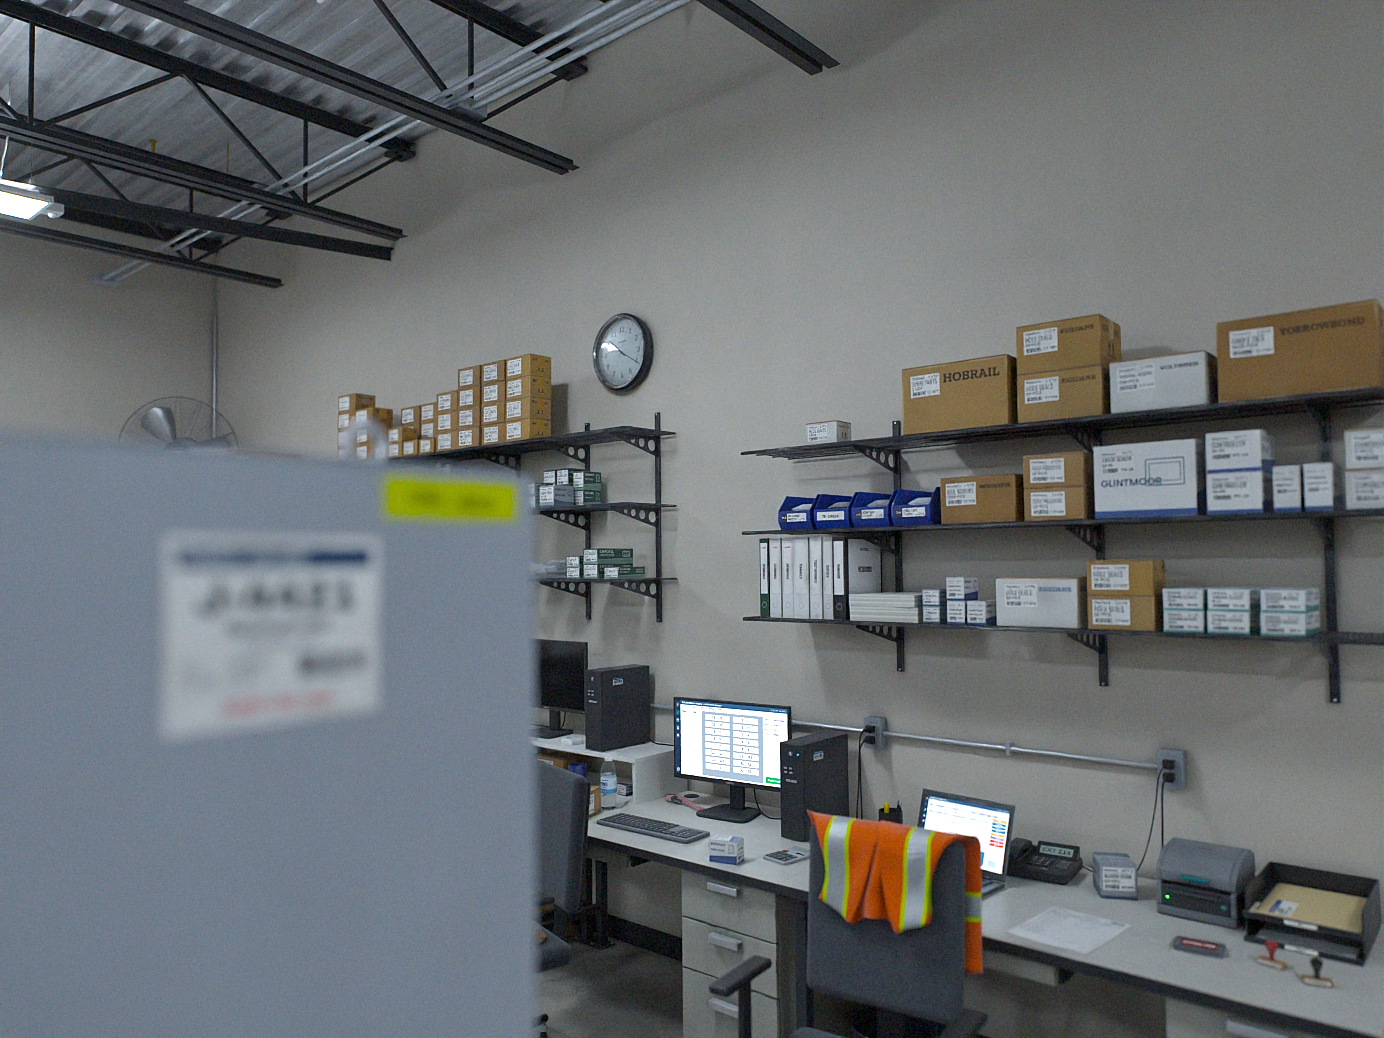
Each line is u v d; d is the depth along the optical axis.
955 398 3.135
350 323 6.181
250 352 7.075
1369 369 2.429
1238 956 2.423
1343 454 2.717
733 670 4.105
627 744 4.244
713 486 4.201
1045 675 3.245
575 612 4.750
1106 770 3.111
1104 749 3.116
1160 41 3.058
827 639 3.805
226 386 7.318
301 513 0.871
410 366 5.730
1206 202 2.961
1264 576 2.836
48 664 0.720
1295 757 2.774
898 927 2.473
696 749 3.922
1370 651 2.666
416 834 0.948
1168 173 3.034
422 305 5.665
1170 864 2.709
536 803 3.483
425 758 0.958
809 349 3.894
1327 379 2.487
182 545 0.793
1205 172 2.965
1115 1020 3.074
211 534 0.812
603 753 4.111
